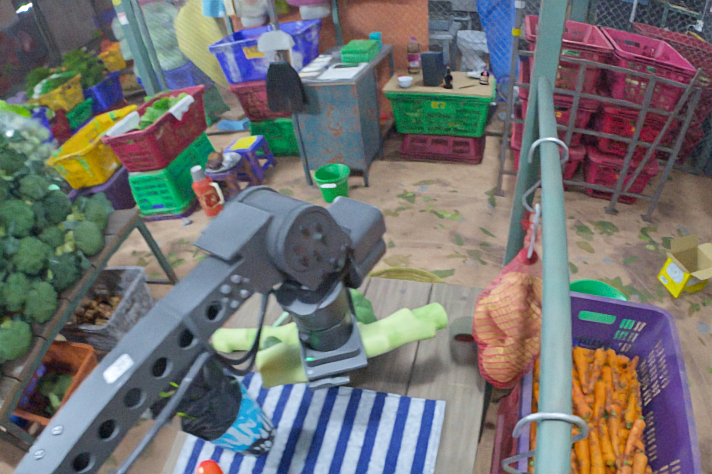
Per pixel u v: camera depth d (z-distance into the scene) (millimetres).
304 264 304
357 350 439
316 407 821
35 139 1911
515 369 607
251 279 283
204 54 2491
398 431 793
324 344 433
